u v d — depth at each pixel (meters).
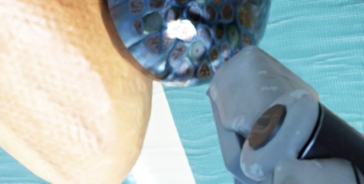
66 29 0.240
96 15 0.246
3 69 0.245
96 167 0.266
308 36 0.280
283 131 0.076
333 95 0.294
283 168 0.072
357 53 0.277
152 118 0.337
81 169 0.267
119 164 0.267
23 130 0.261
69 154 0.263
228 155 0.089
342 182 0.070
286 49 0.287
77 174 0.270
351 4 0.265
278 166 0.073
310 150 0.075
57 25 0.239
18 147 0.271
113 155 0.263
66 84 0.248
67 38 0.241
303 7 0.272
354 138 0.078
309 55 0.285
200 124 0.329
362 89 0.287
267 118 0.081
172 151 0.346
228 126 0.094
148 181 0.365
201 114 0.325
